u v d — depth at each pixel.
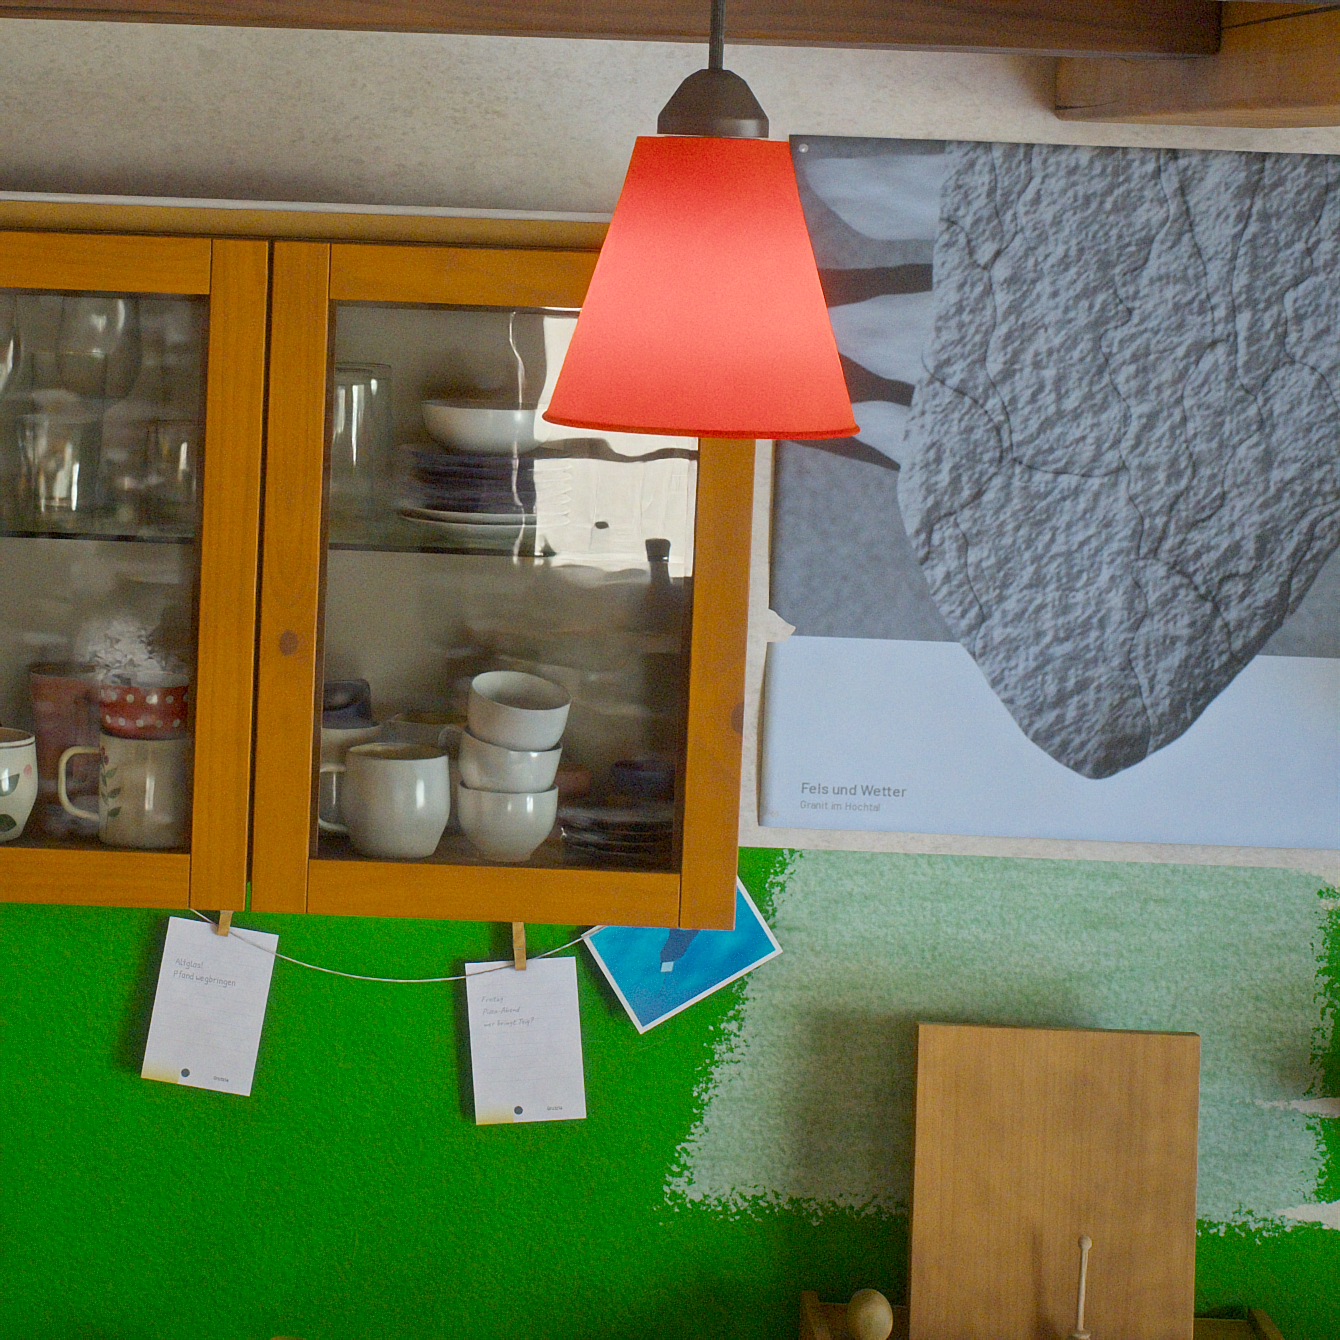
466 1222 3.290
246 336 2.908
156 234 2.924
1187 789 3.249
